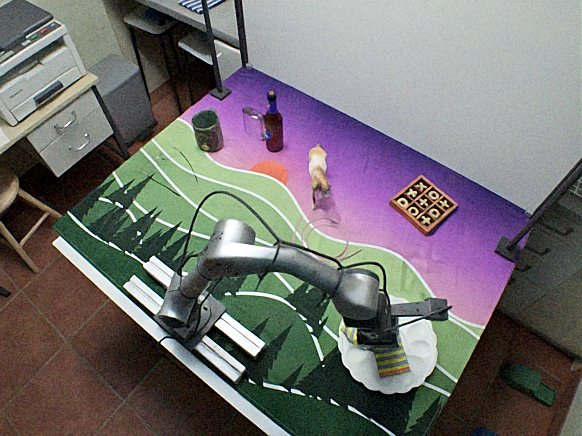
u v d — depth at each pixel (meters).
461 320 1.019
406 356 0.957
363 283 0.638
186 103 2.673
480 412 1.680
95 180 2.351
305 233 1.156
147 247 1.137
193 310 0.912
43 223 2.201
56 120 1.680
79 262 1.118
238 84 1.484
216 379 0.955
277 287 1.073
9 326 1.893
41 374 1.777
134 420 1.681
